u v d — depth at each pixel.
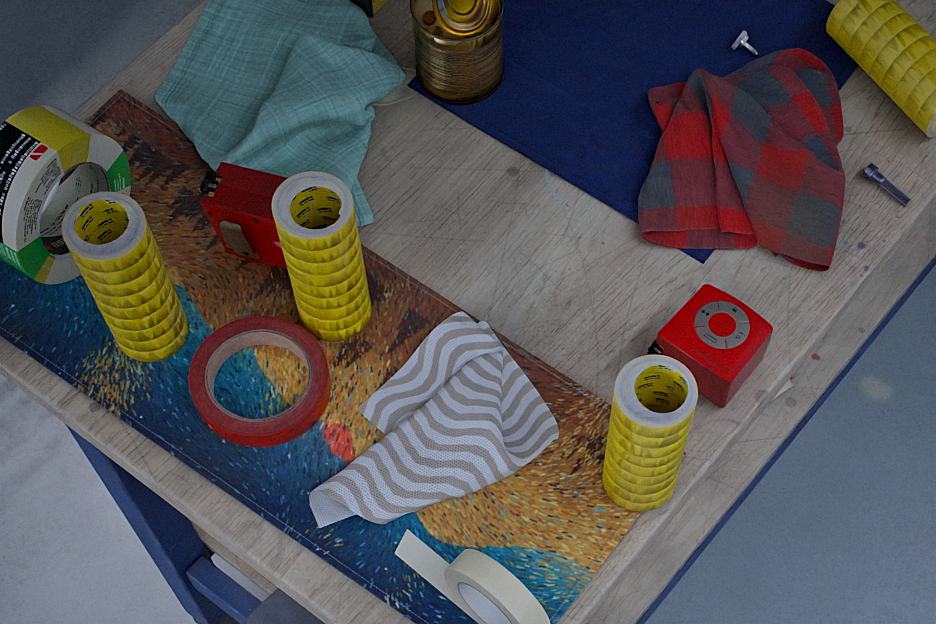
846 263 1.140
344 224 0.960
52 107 1.019
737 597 1.960
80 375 1.058
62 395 1.055
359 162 1.132
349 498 1.010
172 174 1.127
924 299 2.155
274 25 1.181
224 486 1.032
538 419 1.063
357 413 1.060
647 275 1.124
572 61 1.196
